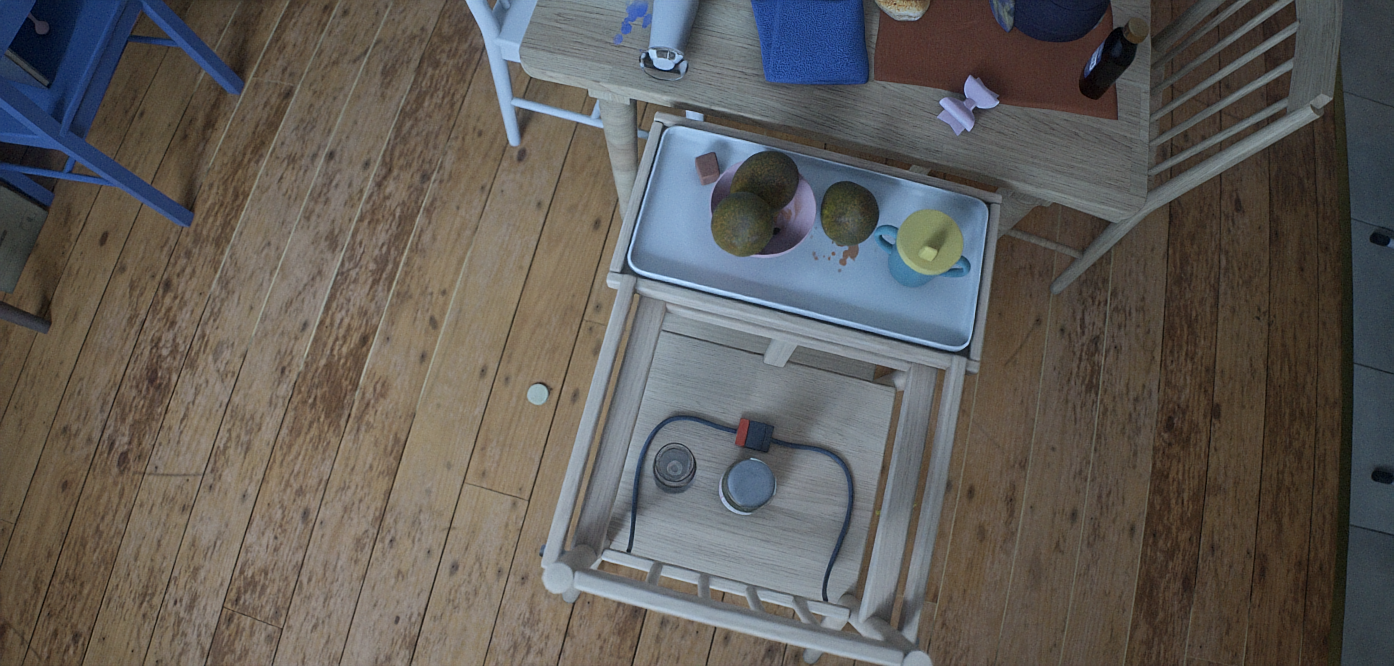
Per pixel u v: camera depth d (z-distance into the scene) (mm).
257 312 1783
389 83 1947
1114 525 1644
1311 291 1791
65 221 1852
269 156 1894
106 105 1944
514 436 1705
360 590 1615
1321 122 1926
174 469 1681
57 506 1654
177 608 1597
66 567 1617
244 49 1984
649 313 1016
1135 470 1676
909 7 1090
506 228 1837
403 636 1589
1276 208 1853
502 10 1471
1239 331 1763
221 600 1603
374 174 1877
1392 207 1857
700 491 1121
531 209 1849
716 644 1586
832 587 1083
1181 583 1605
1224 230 1836
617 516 1111
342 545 1640
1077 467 1680
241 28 2003
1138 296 1789
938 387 1732
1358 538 1623
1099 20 1074
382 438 1703
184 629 1585
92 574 1613
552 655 1580
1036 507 1657
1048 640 1579
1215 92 1946
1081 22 1041
